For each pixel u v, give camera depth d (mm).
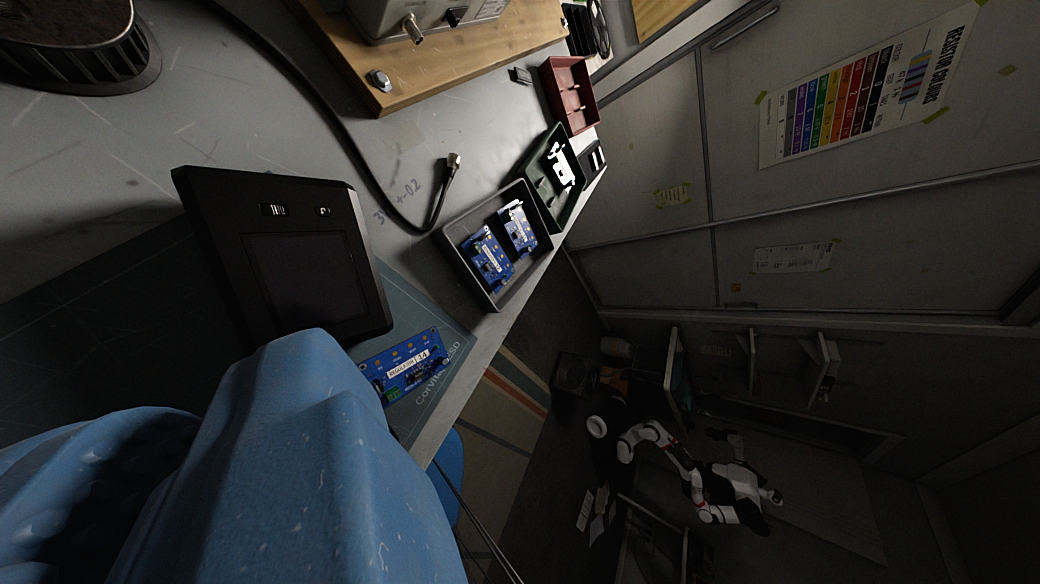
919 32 662
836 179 952
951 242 961
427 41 209
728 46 830
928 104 738
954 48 656
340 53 162
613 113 1127
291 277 126
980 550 1642
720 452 2814
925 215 939
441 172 235
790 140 928
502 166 299
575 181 431
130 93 113
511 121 313
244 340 115
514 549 1468
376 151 192
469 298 257
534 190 311
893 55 704
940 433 1614
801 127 891
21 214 95
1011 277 957
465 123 258
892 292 1182
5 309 92
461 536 1185
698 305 1823
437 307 227
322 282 136
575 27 669
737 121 957
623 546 2780
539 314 1709
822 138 886
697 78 919
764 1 732
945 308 1132
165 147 120
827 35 729
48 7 86
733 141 1008
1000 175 769
